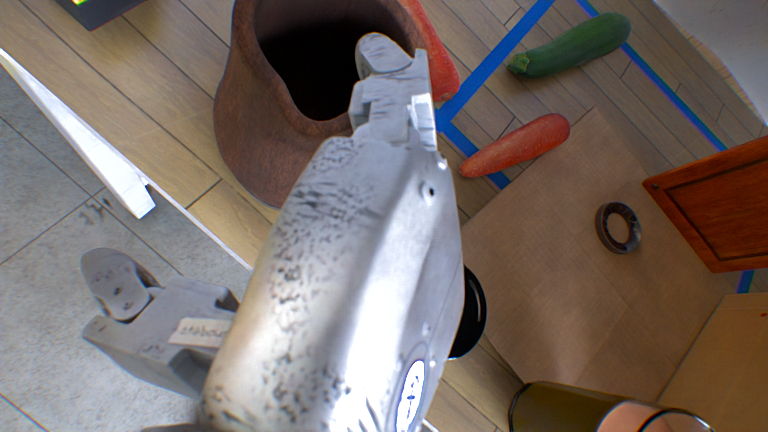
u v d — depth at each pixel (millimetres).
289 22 270
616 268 483
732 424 378
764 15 614
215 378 86
